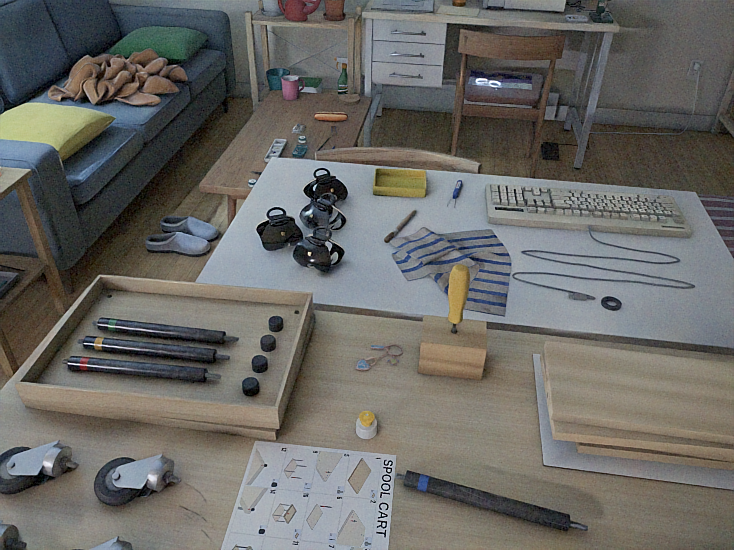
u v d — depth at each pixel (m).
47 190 2.121
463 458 0.916
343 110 2.882
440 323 1.051
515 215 1.443
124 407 0.941
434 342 1.013
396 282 1.258
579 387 0.943
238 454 0.914
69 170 2.349
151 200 3.024
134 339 1.065
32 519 0.825
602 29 2.919
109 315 1.114
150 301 1.148
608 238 1.405
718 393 0.938
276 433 0.934
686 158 3.508
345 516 0.836
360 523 0.828
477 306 1.199
